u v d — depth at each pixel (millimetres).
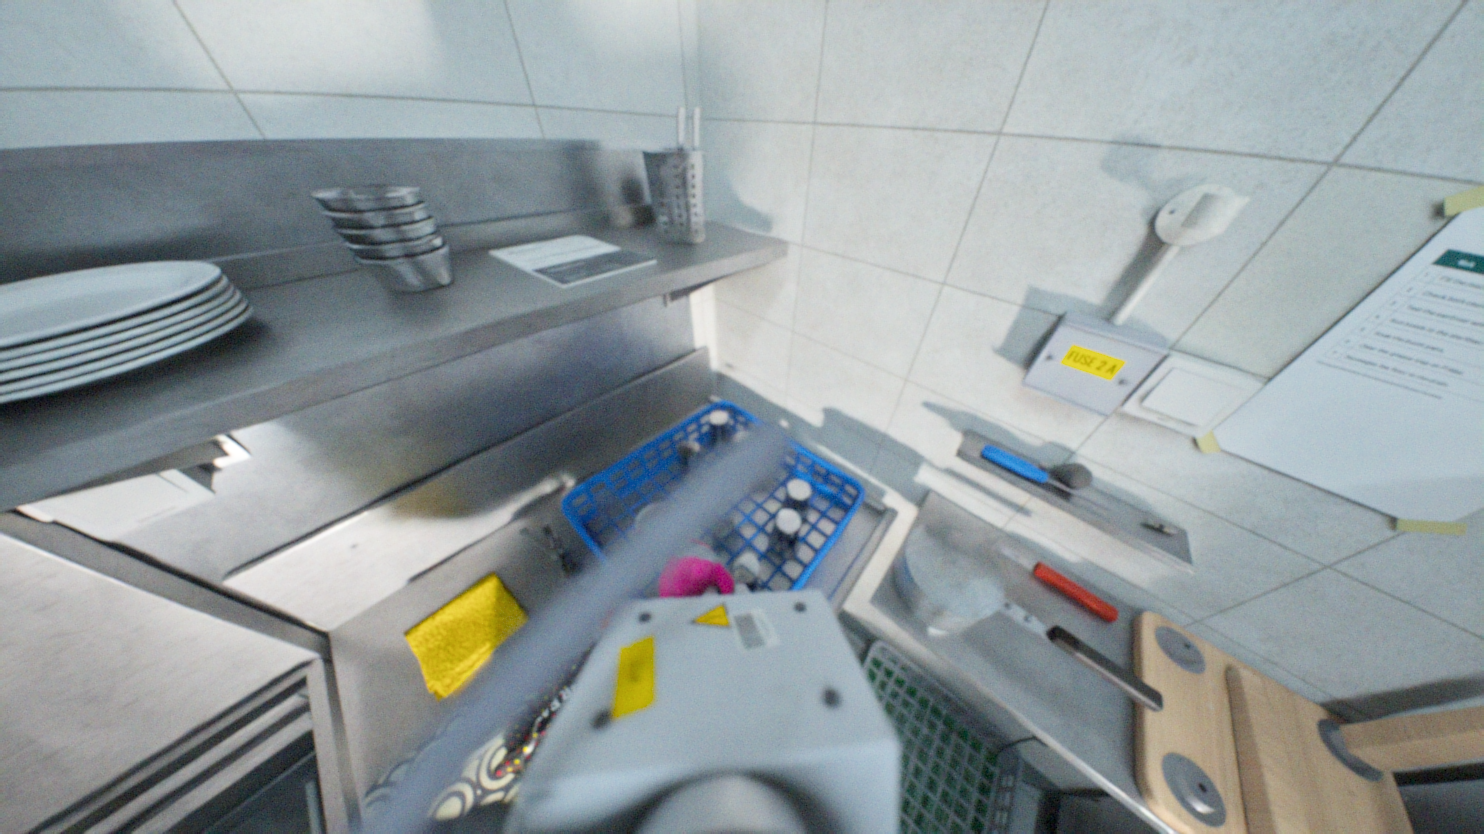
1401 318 290
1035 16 359
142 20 269
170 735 445
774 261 761
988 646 528
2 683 321
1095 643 536
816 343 794
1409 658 382
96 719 384
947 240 521
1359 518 365
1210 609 510
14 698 330
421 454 587
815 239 669
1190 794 380
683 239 576
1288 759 411
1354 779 394
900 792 1022
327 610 561
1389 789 385
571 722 101
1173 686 473
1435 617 354
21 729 341
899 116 485
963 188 477
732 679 118
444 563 680
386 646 565
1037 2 354
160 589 392
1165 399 408
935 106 454
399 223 339
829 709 105
